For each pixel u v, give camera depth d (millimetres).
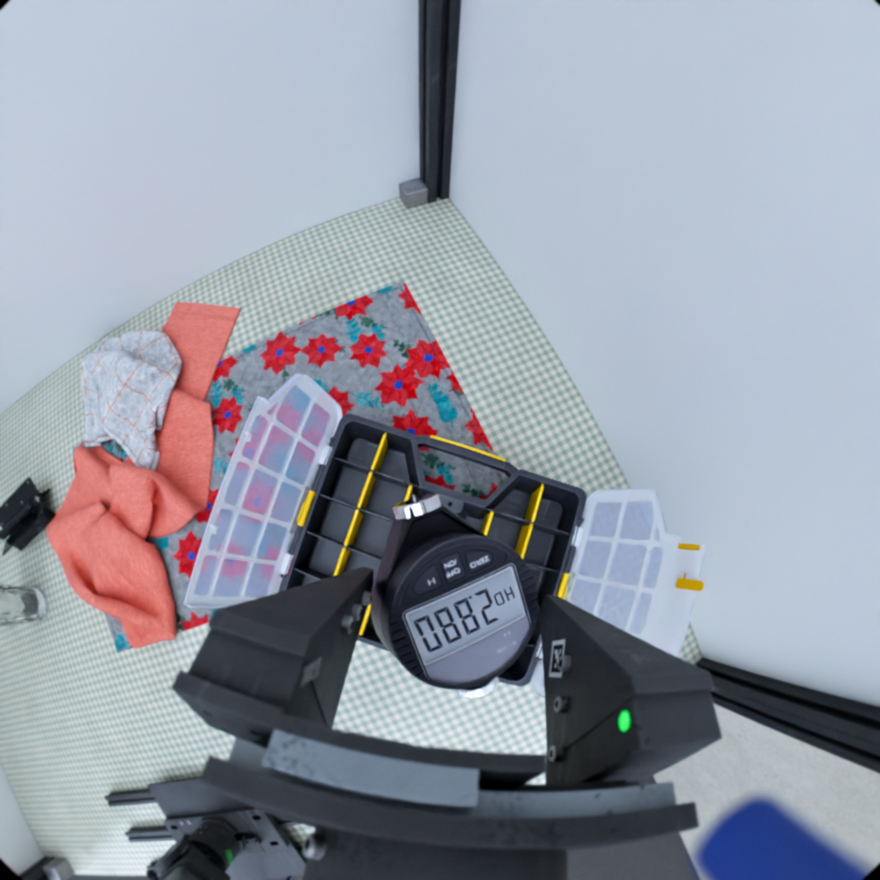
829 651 216
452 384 532
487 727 413
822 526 215
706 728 66
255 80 327
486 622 162
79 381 524
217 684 67
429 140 499
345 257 593
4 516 409
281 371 531
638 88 206
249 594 447
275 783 50
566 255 421
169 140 338
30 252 327
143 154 332
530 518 454
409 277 583
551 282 480
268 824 325
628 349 395
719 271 239
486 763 60
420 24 330
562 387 540
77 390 519
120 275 470
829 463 198
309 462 497
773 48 105
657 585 318
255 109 365
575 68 243
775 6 87
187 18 214
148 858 298
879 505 161
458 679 153
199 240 510
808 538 232
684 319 299
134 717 381
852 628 191
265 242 590
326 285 577
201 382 520
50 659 387
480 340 556
